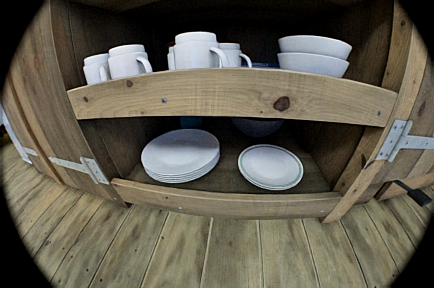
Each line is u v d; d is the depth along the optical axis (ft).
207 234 1.080
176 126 2.282
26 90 0.602
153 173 1.107
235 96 0.557
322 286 0.602
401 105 0.436
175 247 0.962
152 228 1.094
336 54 0.544
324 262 0.755
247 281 0.735
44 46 0.430
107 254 0.802
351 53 0.774
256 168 1.299
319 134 1.348
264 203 0.913
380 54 0.515
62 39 0.479
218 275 0.782
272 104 0.557
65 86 0.590
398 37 0.332
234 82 0.528
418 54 0.278
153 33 1.480
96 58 0.630
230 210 0.994
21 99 0.656
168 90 0.568
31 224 0.732
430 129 0.440
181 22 1.493
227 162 1.460
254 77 0.510
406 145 0.524
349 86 0.464
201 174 1.214
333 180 1.056
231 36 1.835
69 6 0.427
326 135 1.218
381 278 0.458
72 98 0.622
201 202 0.972
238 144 1.764
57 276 0.468
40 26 0.354
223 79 0.526
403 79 0.374
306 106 0.542
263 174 1.224
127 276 0.692
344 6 0.661
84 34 0.624
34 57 0.460
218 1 0.960
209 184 1.197
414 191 0.606
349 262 0.688
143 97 0.593
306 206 0.911
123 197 1.125
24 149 1.135
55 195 1.196
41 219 0.845
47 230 0.774
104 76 0.639
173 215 1.236
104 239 0.912
